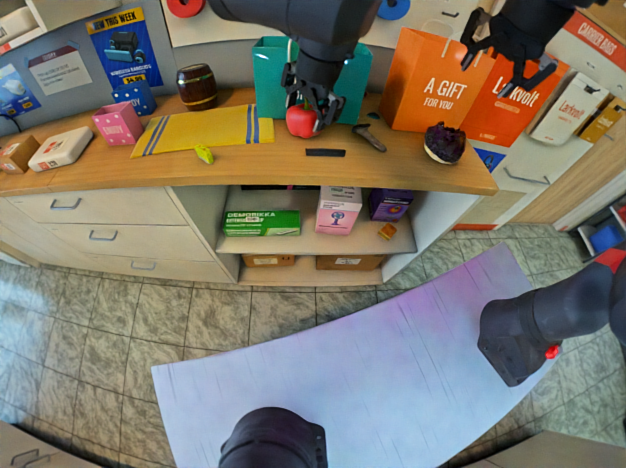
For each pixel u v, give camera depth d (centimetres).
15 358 75.1
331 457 27.5
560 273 124.7
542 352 27.6
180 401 31.6
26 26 19.3
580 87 39.7
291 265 115.9
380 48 50.6
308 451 22.3
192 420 29.9
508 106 53.6
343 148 46.6
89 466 48.4
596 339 91.5
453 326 40.8
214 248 76.4
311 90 35.1
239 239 80.0
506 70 43.6
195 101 49.9
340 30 16.4
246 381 34.9
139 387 84.2
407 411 31.9
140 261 87.0
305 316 111.7
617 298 12.7
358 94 44.7
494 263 49.1
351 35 17.4
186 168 42.1
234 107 54.3
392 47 49.2
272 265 114.2
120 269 99.4
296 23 16.7
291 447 19.9
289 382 35.3
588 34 29.0
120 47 44.2
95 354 89.2
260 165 42.8
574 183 101.8
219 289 117.2
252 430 23.5
